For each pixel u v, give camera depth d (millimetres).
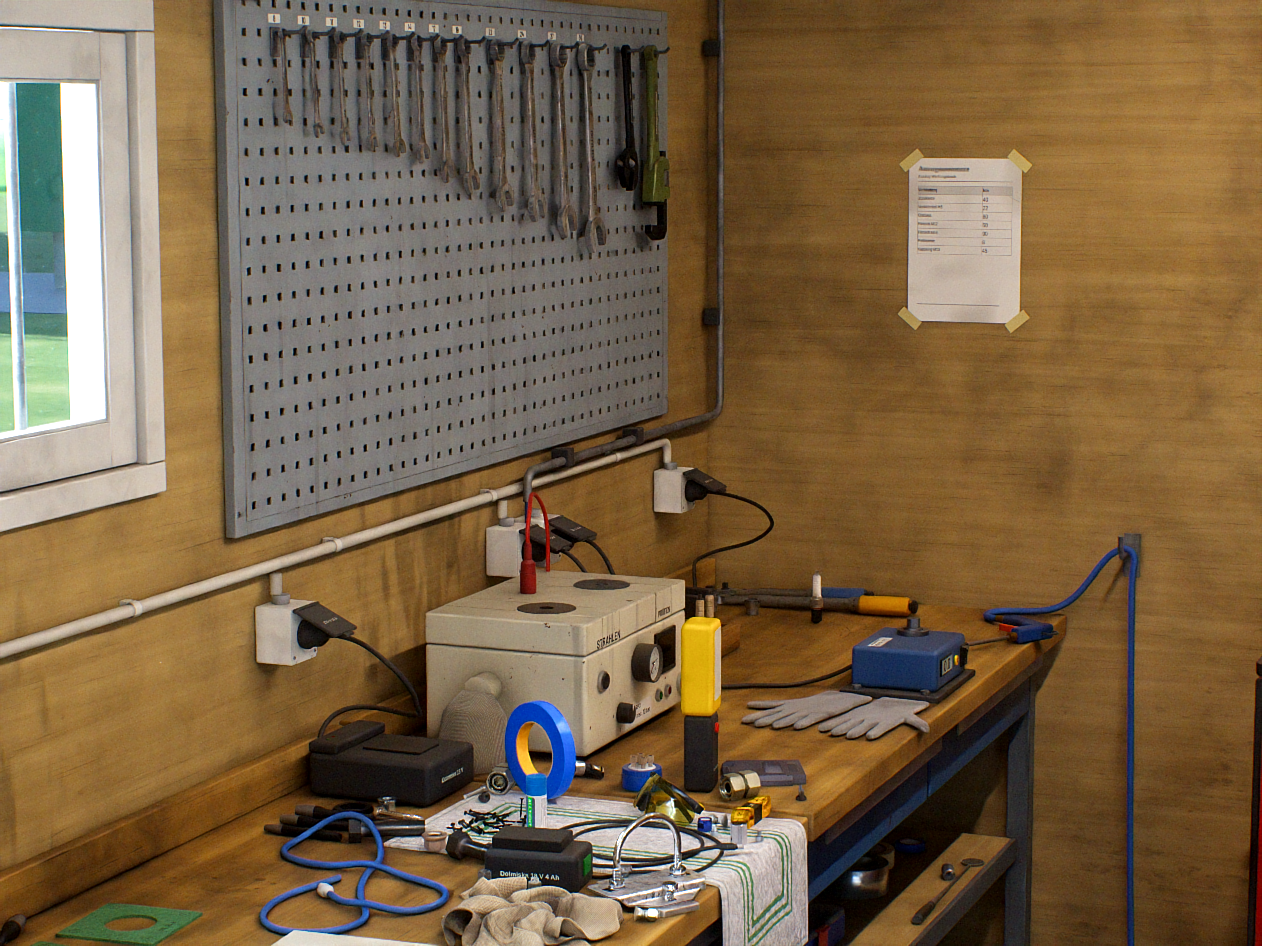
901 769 3773
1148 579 4636
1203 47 4478
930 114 4680
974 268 4683
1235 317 4517
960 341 4713
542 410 4173
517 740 3415
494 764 3554
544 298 4158
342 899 2942
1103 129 4563
